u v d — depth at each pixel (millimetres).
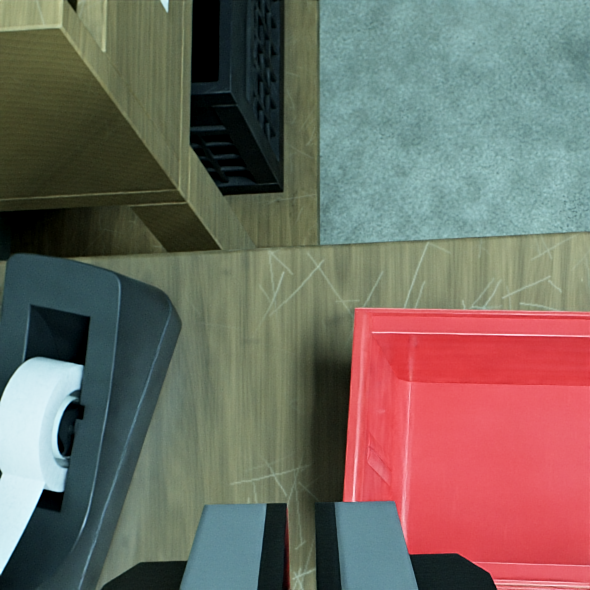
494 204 1335
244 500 505
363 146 1359
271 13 1170
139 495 508
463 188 1341
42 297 465
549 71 1361
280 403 512
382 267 521
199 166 730
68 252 1186
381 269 520
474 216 1333
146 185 680
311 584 496
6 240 1205
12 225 1195
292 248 526
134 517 506
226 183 1165
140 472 510
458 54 1373
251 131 1055
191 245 770
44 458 459
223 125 1043
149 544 504
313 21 1217
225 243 785
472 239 521
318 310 519
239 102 1014
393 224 1338
